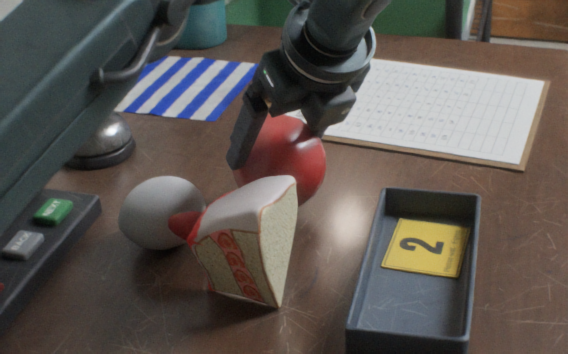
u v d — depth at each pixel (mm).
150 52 410
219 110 984
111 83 393
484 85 1002
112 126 880
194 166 874
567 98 974
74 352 633
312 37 614
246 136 702
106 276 717
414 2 1443
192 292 693
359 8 557
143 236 713
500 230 747
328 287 690
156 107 995
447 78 1023
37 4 416
